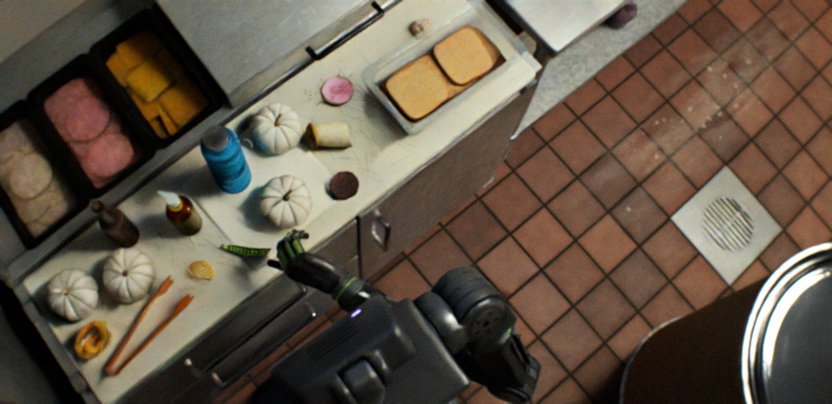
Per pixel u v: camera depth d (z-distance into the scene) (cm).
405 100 166.8
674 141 275.3
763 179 272.7
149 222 162.6
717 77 284.5
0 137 168.8
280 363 101.8
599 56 254.7
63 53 172.2
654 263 261.2
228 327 171.4
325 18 169.1
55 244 158.5
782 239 266.0
